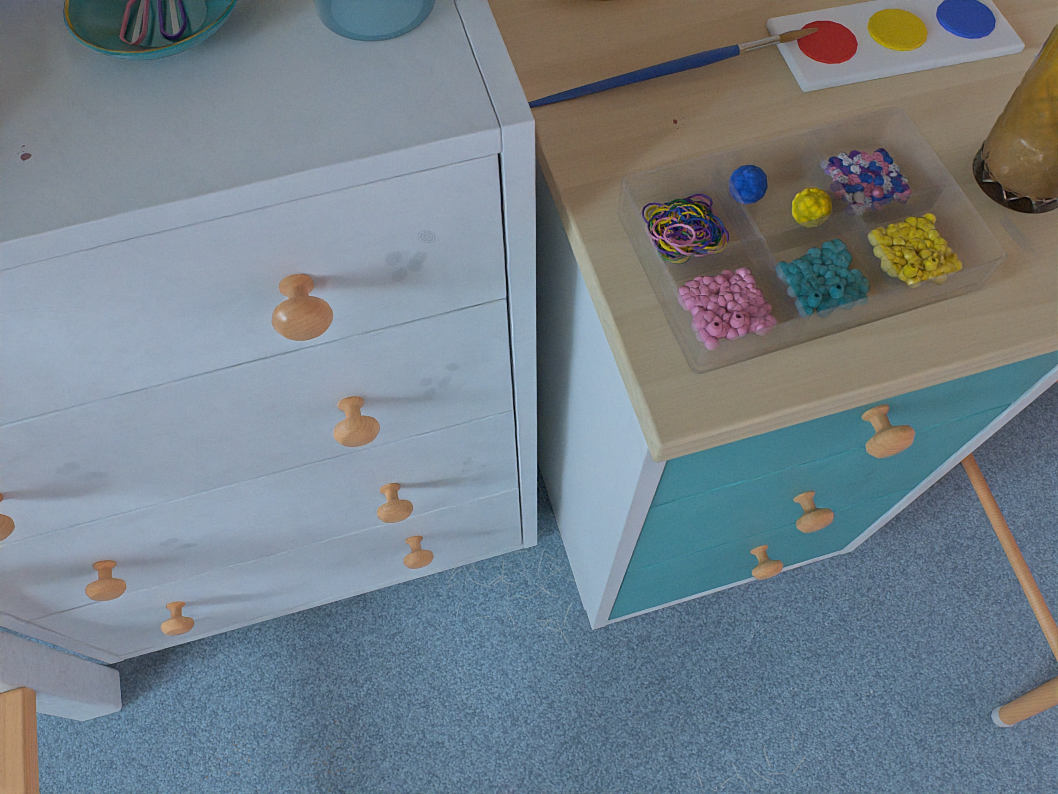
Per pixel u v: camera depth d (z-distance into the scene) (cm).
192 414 57.0
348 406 61.1
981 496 98.0
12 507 61.2
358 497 78.1
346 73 43.1
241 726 103.7
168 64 43.6
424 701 104.9
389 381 60.7
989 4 58.5
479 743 102.6
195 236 42.1
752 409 45.2
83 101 42.5
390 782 100.7
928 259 46.9
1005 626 108.0
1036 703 93.8
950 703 103.8
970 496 116.1
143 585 82.5
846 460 67.8
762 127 54.4
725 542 82.0
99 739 103.1
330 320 47.0
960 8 57.9
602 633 108.4
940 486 116.9
